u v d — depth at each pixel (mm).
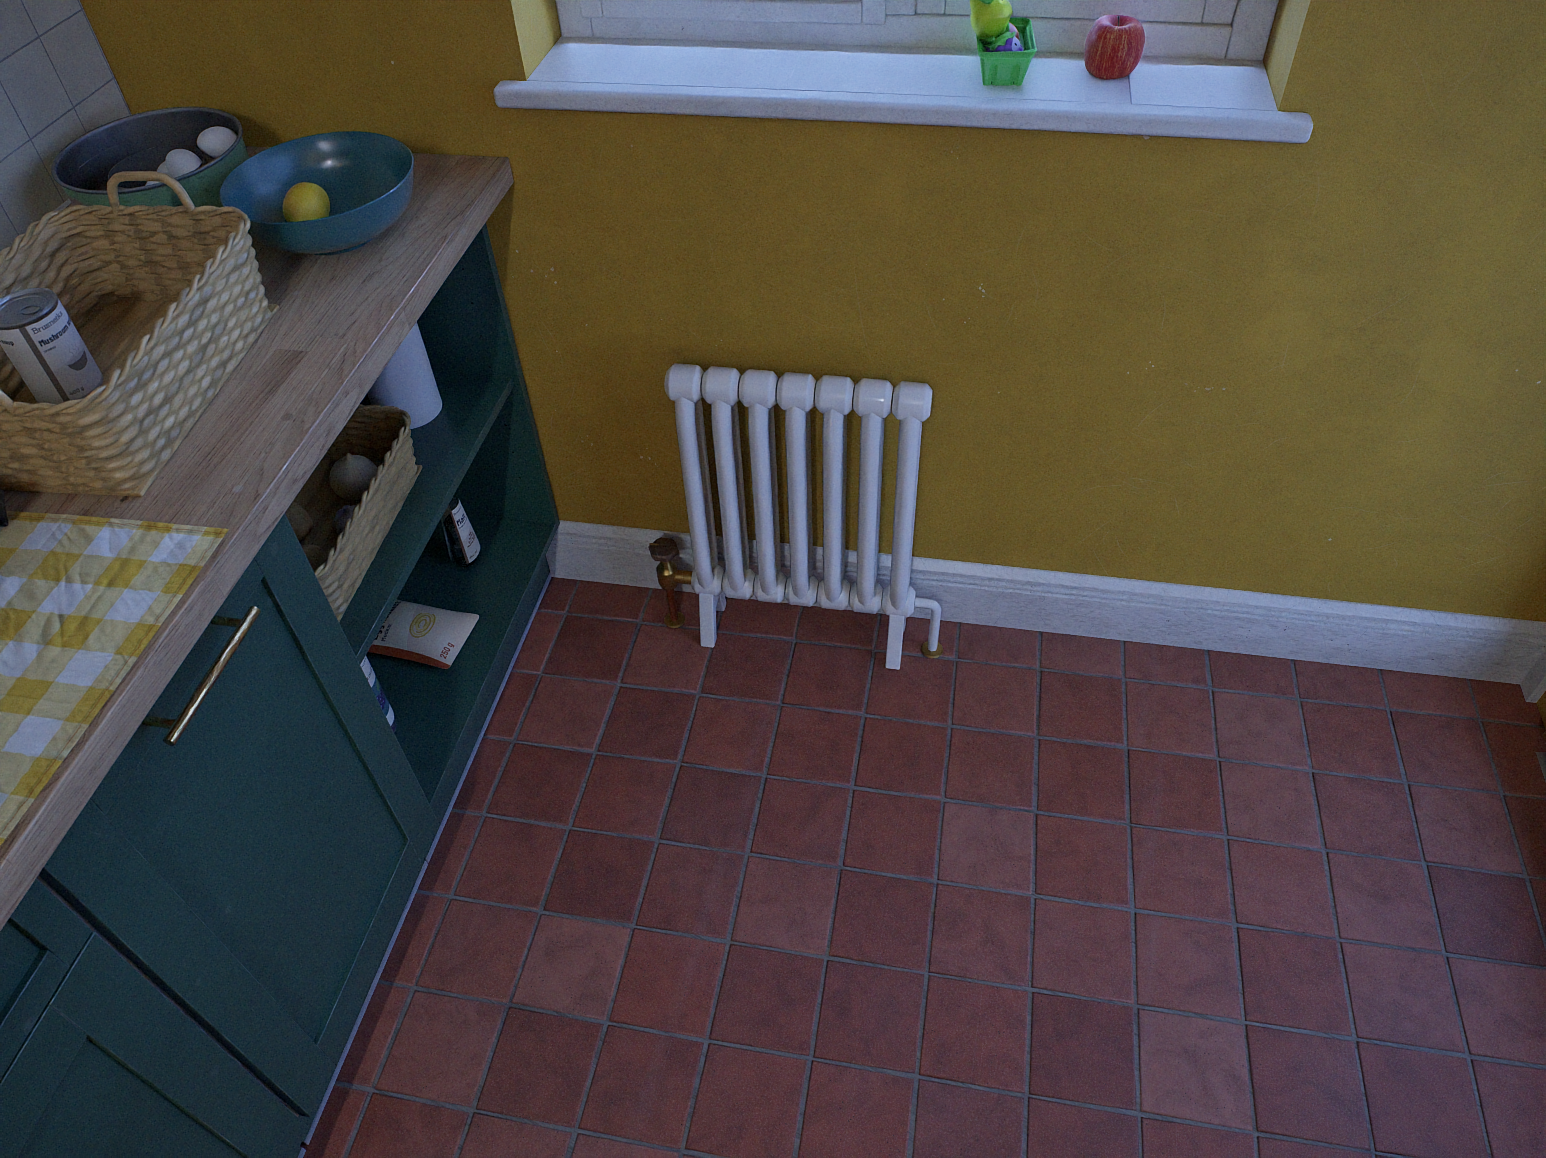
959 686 2059
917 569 2079
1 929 912
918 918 1749
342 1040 1493
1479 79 1310
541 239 1722
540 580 2239
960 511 1976
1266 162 1430
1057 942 1713
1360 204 1446
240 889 1241
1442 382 1612
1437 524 1801
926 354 1746
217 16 1547
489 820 1906
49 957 957
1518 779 1872
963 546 2038
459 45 1516
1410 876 1760
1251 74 1454
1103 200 1509
